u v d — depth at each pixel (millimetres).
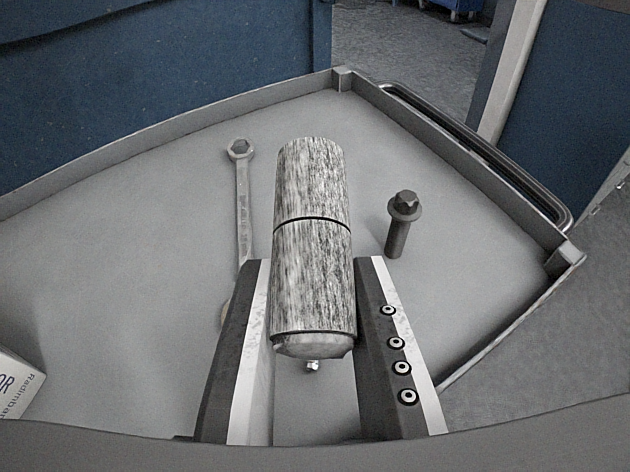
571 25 867
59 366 228
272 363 83
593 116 945
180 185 356
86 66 388
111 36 381
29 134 397
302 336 69
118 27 378
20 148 401
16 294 267
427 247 305
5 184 417
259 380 61
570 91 982
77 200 346
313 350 70
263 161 378
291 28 525
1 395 184
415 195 247
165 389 225
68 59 367
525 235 314
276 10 488
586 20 823
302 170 87
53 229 319
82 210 336
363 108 448
